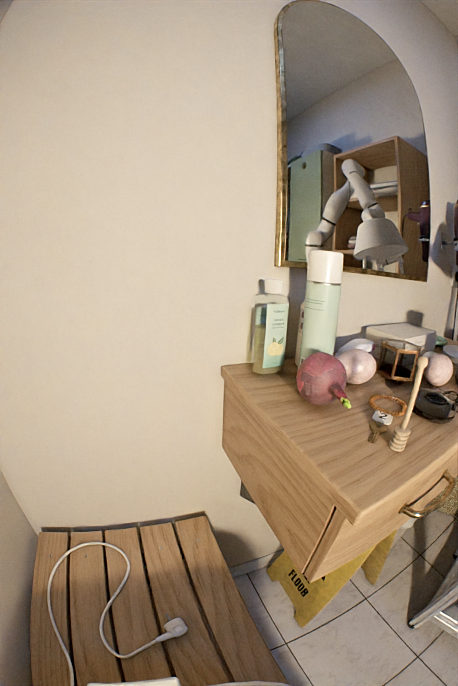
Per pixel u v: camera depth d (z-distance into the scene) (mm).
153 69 311
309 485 261
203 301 458
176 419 499
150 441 493
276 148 425
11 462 400
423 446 248
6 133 263
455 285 741
